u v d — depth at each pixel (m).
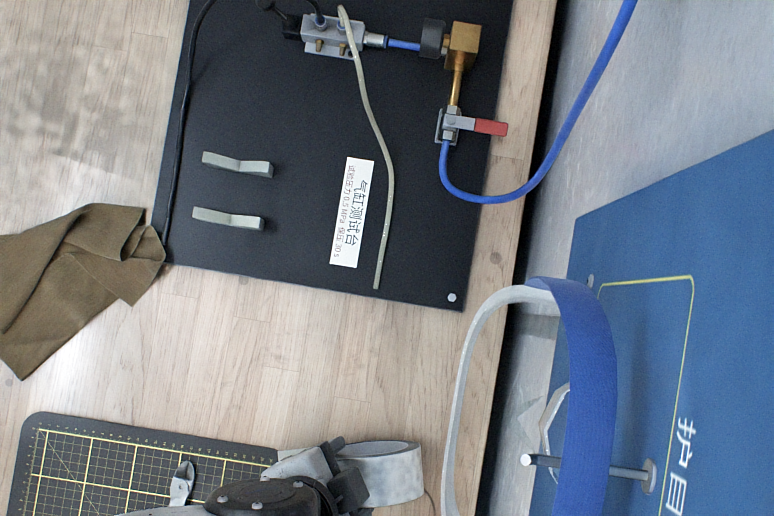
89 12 0.962
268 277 0.942
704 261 0.347
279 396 0.948
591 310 0.384
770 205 0.294
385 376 0.949
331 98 0.949
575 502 0.358
